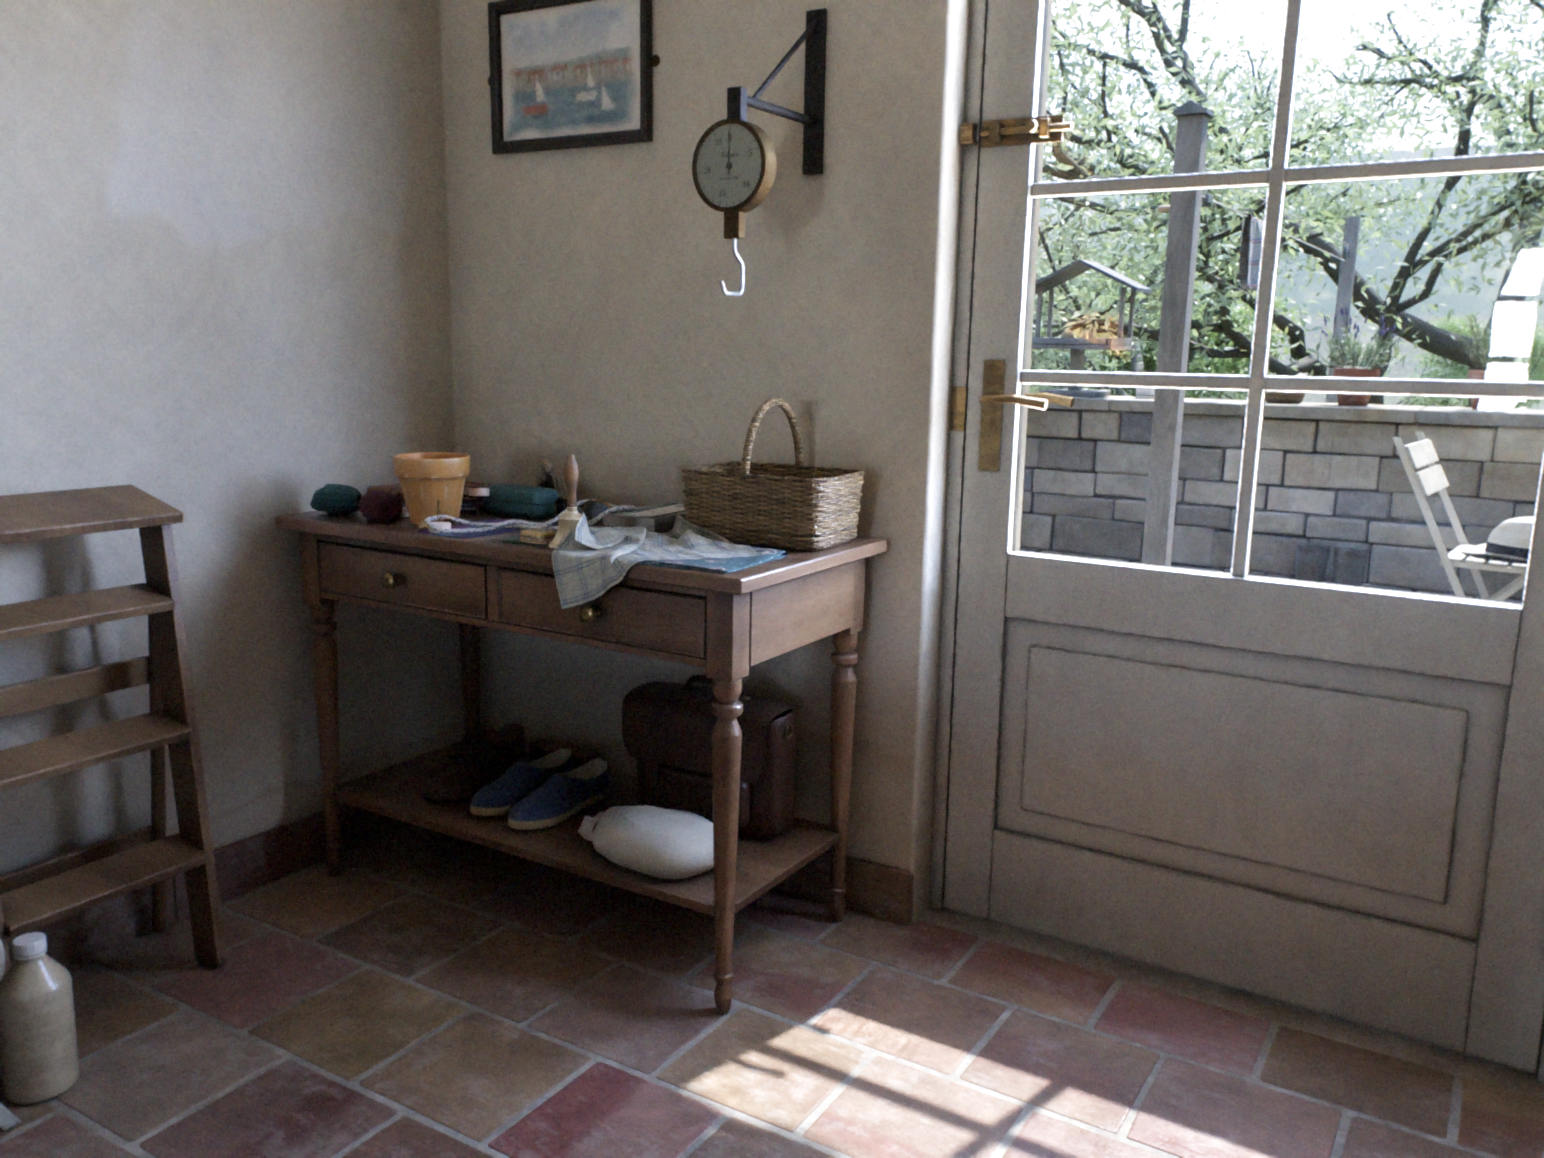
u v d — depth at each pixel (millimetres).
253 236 2365
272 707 2520
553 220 2616
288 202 2421
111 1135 1755
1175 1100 1871
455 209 2757
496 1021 2048
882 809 2406
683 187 2432
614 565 1995
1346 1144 1780
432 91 2692
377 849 2722
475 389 2809
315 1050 1960
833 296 2294
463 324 2798
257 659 2477
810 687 2452
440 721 2923
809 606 2125
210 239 2292
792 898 2516
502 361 2753
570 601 2049
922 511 2264
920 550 2278
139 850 2117
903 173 2186
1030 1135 1781
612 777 2651
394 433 2706
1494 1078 1952
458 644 2943
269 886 2538
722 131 2045
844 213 2257
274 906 2446
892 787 2387
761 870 2198
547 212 2621
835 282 2288
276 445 2458
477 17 2641
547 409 2705
